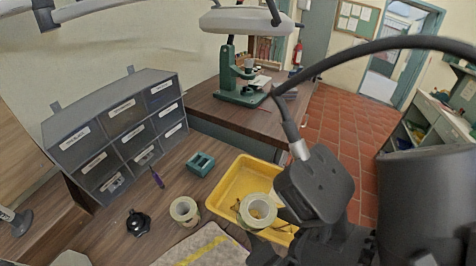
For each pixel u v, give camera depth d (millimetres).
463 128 427
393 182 57
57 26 113
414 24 2883
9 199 148
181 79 565
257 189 345
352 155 1485
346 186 92
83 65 257
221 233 239
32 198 193
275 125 434
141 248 233
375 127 1907
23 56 138
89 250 205
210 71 697
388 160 62
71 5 106
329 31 1767
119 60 334
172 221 283
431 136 683
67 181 261
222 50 463
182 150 437
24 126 175
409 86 2064
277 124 438
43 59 174
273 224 282
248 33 187
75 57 233
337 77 2848
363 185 1191
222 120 454
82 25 215
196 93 578
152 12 346
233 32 188
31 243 130
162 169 383
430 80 1711
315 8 1667
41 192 210
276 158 460
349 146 1593
